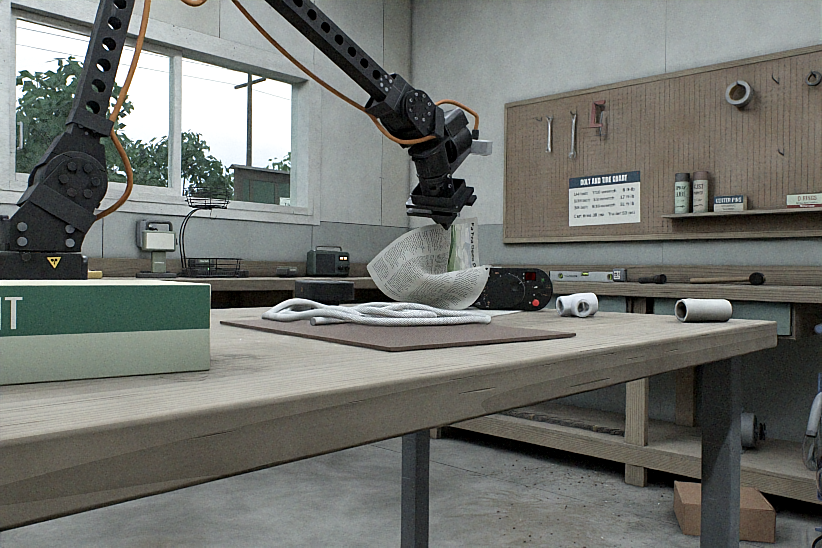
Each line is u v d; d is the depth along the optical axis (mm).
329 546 2342
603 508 2750
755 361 3286
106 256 3306
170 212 3532
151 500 2782
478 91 4416
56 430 305
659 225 3578
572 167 3924
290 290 3407
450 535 2452
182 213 3580
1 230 795
